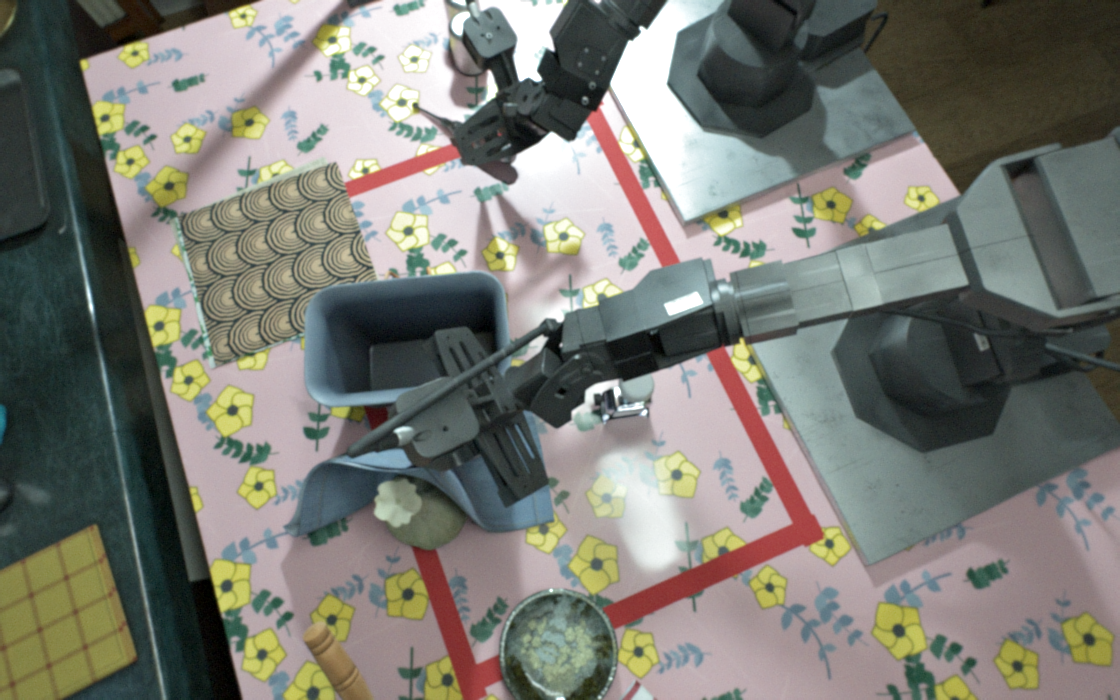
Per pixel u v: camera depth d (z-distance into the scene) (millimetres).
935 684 650
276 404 739
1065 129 1846
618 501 704
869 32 1949
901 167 821
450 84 863
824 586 677
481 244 795
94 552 751
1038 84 1890
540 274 783
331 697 651
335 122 848
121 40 1963
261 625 671
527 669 647
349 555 690
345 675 546
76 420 804
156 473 853
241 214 806
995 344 572
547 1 902
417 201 813
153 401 942
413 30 890
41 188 877
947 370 643
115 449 794
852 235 794
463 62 838
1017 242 339
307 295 774
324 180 819
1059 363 719
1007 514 697
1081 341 680
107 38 1260
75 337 836
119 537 763
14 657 719
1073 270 332
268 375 749
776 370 729
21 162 911
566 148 833
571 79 543
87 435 799
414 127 844
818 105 830
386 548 692
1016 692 647
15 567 747
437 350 482
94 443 796
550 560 687
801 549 688
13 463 789
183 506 917
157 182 824
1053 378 723
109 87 866
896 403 708
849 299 367
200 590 882
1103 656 656
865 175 818
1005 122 1854
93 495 777
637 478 711
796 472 712
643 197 812
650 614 671
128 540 762
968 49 1928
